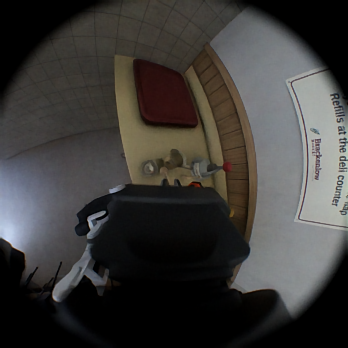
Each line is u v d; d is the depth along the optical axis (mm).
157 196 60
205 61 275
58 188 595
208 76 317
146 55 256
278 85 116
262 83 157
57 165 589
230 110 319
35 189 413
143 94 264
